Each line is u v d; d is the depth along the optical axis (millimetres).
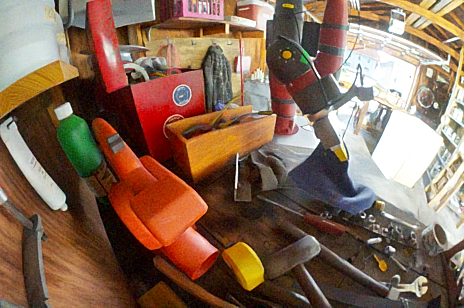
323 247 231
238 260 183
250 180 384
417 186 1306
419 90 2176
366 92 192
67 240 116
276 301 171
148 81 329
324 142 291
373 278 165
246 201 358
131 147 539
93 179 273
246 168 439
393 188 1380
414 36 1620
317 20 2696
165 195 112
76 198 388
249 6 1164
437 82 1632
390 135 1504
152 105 366
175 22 859
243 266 177
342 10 287
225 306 150
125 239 264
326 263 212
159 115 394
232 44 1532
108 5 169
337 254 232
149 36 925
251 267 177
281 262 205
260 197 351
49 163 284
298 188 373
